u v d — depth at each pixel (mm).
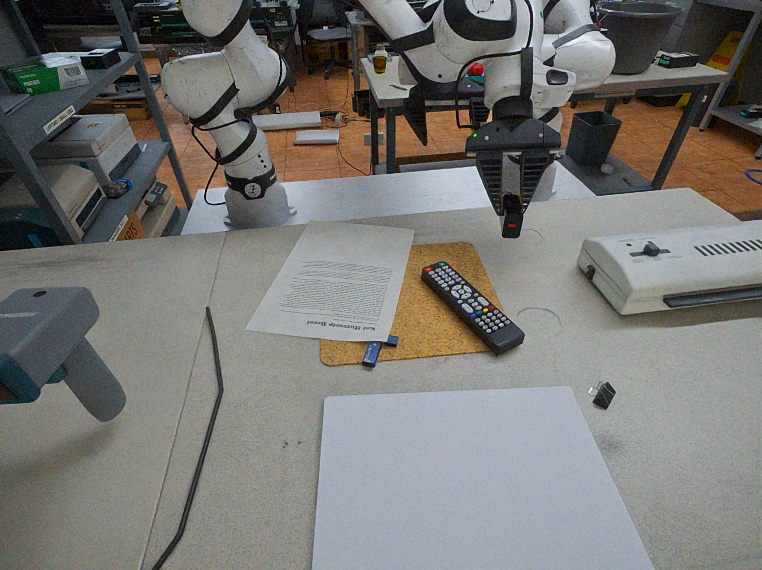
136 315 630
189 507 415
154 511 419
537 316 616
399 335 587
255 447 467
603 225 799
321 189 1217
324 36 4599
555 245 752
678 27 3544
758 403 501
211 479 441
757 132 3023
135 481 441
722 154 3131
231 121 885
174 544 391
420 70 704
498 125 639
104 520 413
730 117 3206
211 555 388
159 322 618
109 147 1759
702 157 3100
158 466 452
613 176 2423
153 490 433
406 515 402
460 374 538
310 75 5019
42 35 3259
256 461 454
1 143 1071
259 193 997
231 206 1034
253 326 608
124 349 580
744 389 516
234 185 983
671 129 3524
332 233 791
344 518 401
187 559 386
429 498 414
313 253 742
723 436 470
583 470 433
